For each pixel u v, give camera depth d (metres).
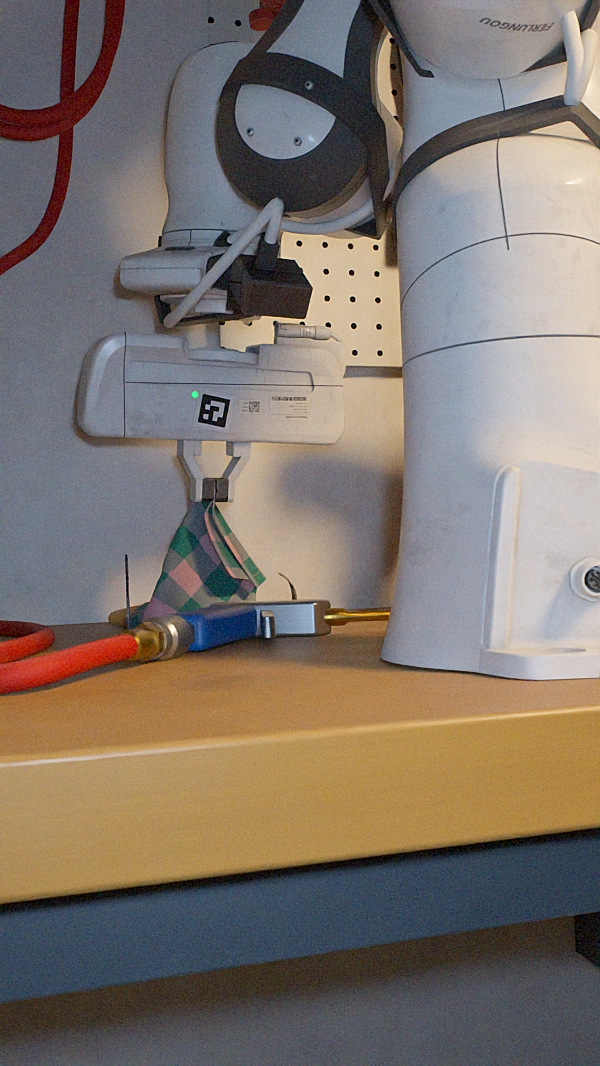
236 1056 0.910
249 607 0.628
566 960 1.006
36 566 0.876
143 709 0.346
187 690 0.392
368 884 0.343
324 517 0.951
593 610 0.407
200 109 0.684
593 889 0.367
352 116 0.577
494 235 0.427
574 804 0.316
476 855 0.355
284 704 0.345
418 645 0.436
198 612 0.564
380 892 0.344
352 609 0.936
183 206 0.700
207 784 0.284
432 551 0.439
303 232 0.668
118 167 0.907
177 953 0.324
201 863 0.282
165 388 0.716
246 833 0.286
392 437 0.973
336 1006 0.938
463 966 0.975
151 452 0.907
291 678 0.419
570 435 0.417
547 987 0.999
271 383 0.746
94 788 0.275
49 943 0.313
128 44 0.914
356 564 0.958
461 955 0.975
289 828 0.290
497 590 0.404
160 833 0.279
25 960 0.311
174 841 0.280
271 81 0.575
